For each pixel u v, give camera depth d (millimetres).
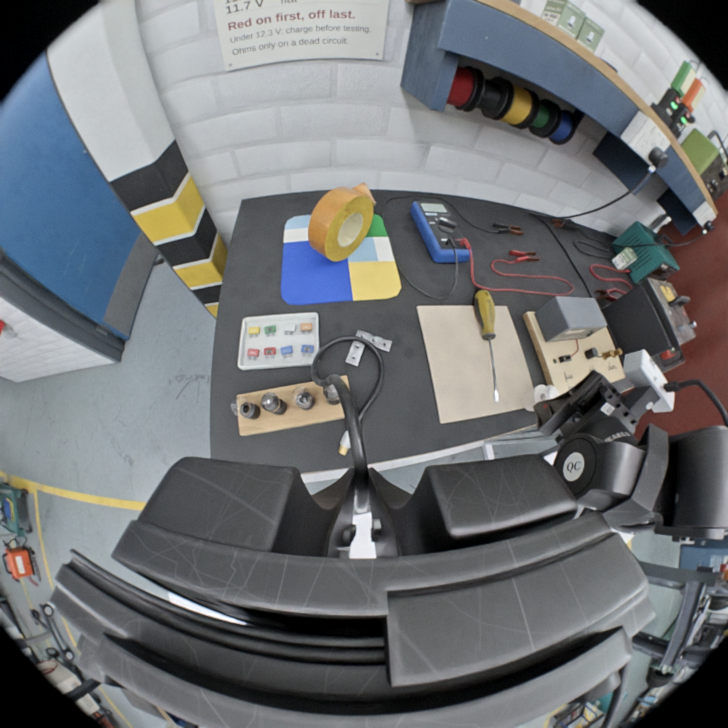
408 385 371
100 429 998
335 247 387
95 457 933
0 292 299
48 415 924
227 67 213
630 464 102
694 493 61
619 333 438
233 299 393
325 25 181
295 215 482
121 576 708
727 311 319
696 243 393
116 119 157
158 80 178
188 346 1257
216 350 358
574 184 524
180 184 361
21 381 925
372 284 427
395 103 351
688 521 56
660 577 457
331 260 406
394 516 51
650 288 331
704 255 373
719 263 313
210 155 378
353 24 184
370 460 327
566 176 501
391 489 81
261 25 156
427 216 463
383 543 64
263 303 395
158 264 1442
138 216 346
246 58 209
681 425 554
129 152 222
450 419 354
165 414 1106
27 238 378
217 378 343
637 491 91
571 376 391
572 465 144
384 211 512
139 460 992
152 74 160
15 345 579
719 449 54
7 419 771
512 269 494
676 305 331
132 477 950
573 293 503
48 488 749
